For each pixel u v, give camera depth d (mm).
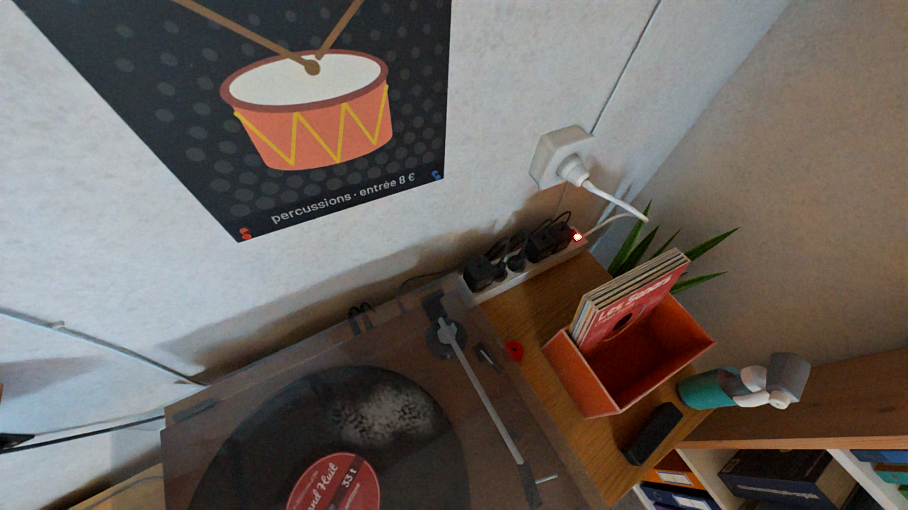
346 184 325
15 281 236
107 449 493
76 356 320
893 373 473
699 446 657
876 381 480
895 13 416
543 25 299
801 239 598
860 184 504
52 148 189
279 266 371
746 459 681
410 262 523
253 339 463
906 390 425
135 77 183
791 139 556
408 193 387
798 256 613
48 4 148
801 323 651
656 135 632
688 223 781
